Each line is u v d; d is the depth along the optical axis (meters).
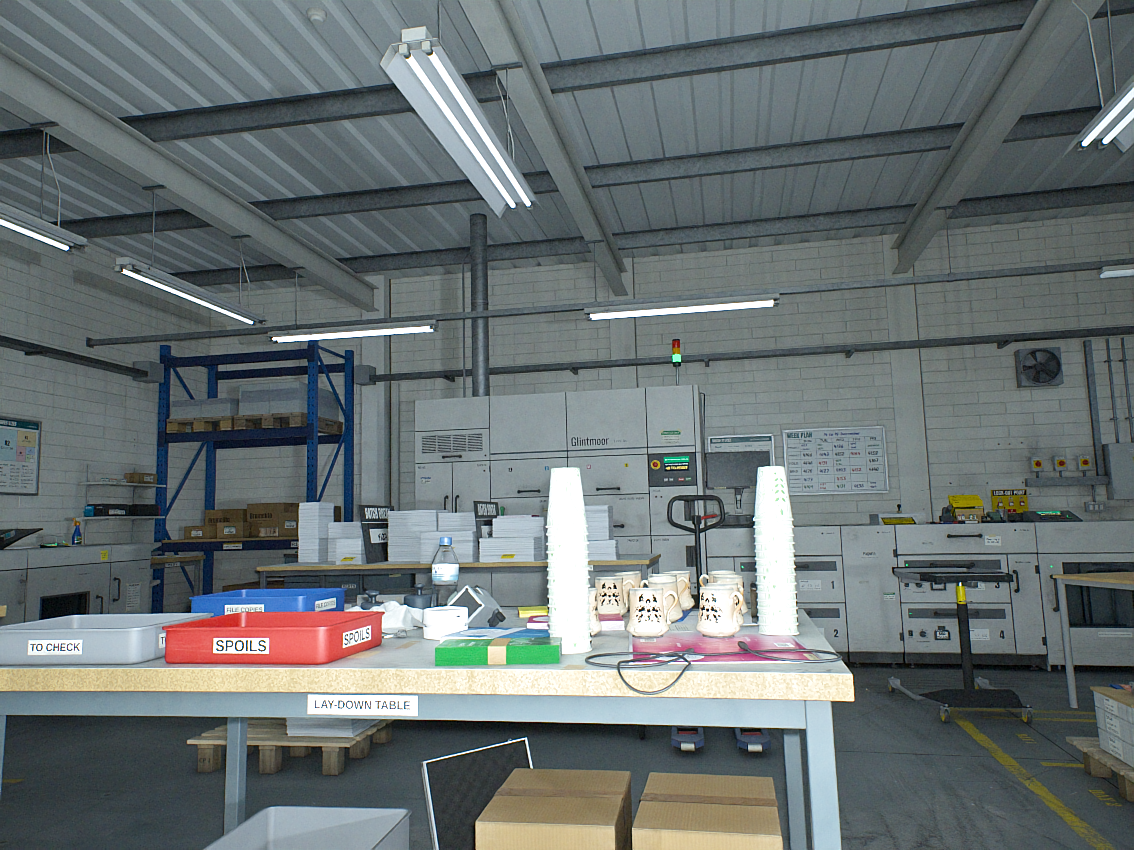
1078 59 5.140
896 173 6.733
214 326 9.582
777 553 1.662
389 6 4.455
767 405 8.248
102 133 5.207
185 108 5.423
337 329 7.263
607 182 6.418
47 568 5.837
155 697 1.504
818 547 6.071
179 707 1.492
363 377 8.774
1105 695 3.278
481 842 1.770
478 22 3.888
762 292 6.585
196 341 9.342
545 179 6.522
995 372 7.867
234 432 8.356
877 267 8.183
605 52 4.878
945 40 4.626
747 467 6.631
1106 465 7.545
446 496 6.630
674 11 4.559
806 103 5.606
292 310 9.404
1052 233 7.902
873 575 5.977
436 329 7.156
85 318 7.760
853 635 5.961
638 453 6.391
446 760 2.666
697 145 6.144
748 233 7.709
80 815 3.303
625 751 3.939
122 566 6.533
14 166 6.238
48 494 7.252
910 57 5.040
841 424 8.089
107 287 8.052
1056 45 4.243
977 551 5.855
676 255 8.595
